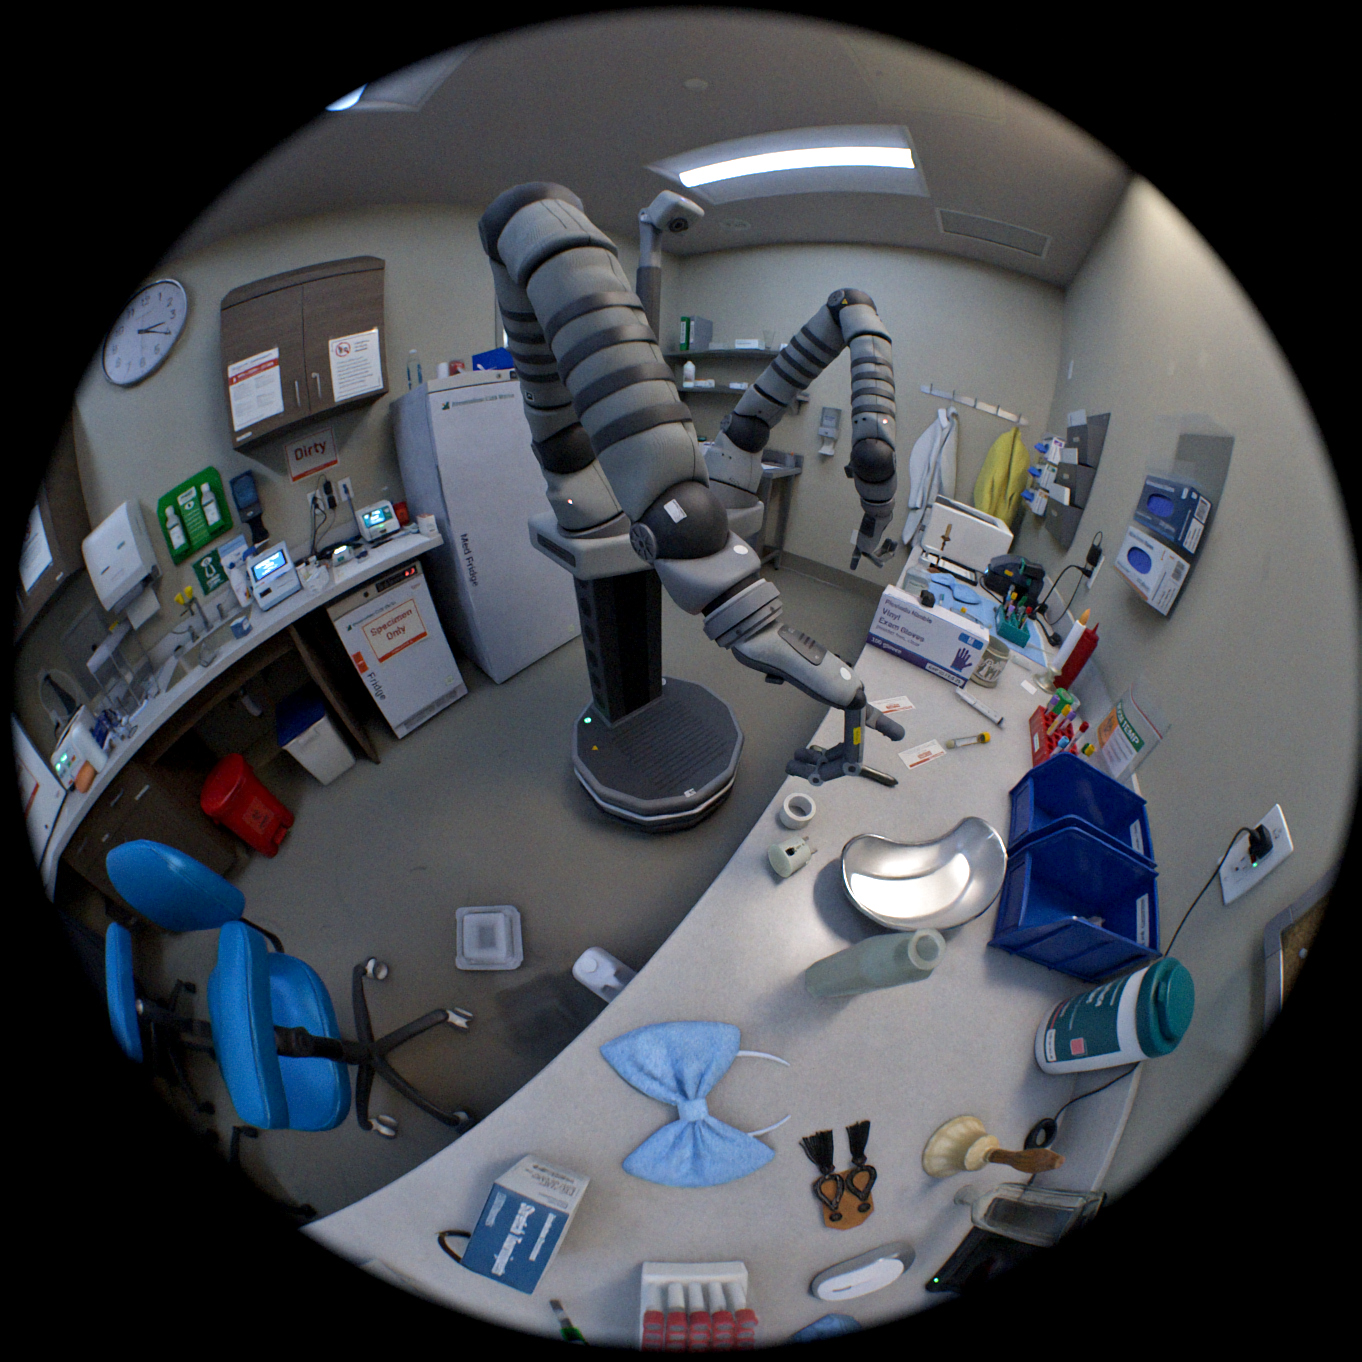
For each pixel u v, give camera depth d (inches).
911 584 32.00
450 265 35.59
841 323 18.40
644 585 43.29
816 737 22.05
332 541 50.55
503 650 69.99
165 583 20.43
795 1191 4.37
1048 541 45.75
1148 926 6.41
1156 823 9.98
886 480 20.83
